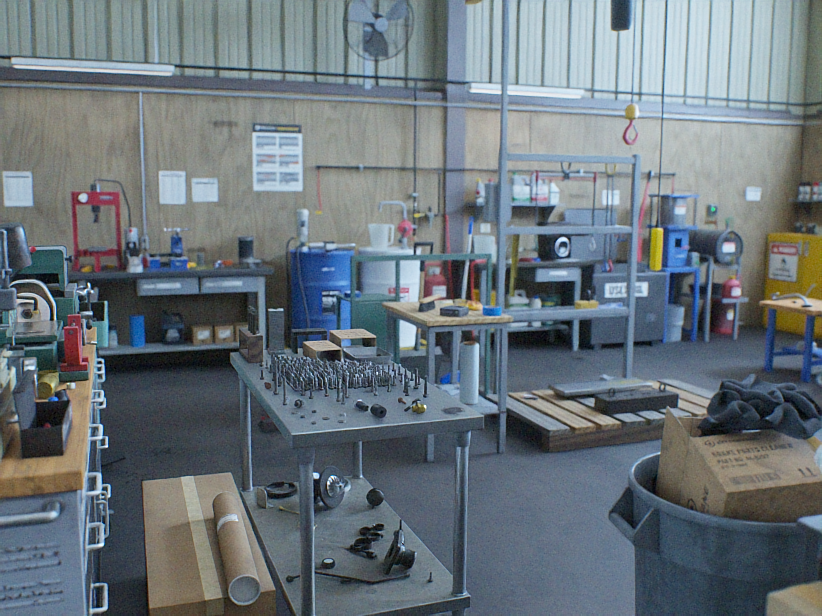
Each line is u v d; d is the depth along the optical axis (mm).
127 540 3560
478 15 8076
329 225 7625
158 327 7202
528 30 8287
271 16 7380
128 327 7112
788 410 1951
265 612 2310
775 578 1821
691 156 8955
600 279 7975
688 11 8953
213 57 7268
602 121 8502
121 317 7080
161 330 7215
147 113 6933
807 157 9426
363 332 3400
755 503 1828
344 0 7621
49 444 1765
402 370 3004
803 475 1838
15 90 6553
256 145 7290
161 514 2846
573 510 3949
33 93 6603
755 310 9567
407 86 7927
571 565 3357
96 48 6907
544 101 8235
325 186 7562
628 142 5262
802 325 9013
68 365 2467
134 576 3224
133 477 4355
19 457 1761
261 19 7356
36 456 1760
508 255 8323
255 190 7341
